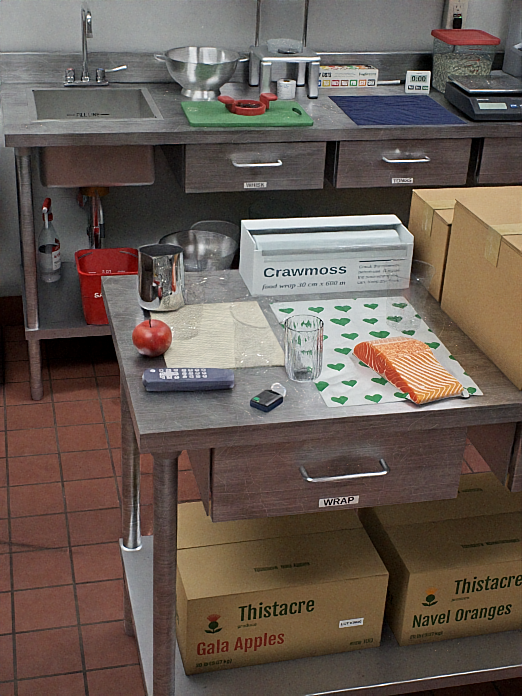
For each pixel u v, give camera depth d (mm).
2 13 3435
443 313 2078
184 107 3307
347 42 3740
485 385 1826
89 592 2648
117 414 3410
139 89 3534
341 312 2057
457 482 1845
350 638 2124
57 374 3625
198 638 2024
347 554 2115
